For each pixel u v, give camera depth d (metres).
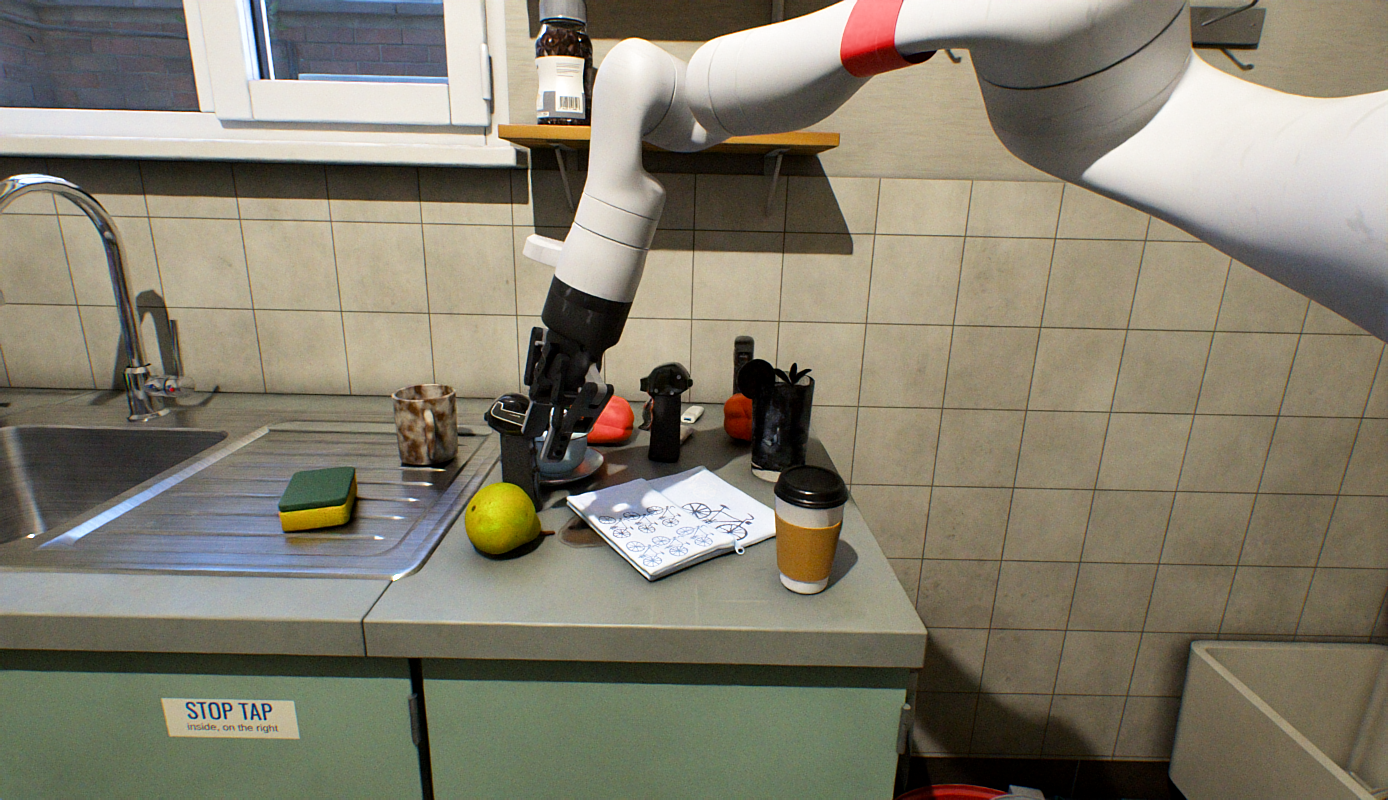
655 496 0.758
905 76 1.031
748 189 1.068
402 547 0.662
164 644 0.559
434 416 0.856
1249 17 0.997
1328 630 1.284
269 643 0.559
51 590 0.583
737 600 0.592
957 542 1.235
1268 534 1.230
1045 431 1.177
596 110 0.530
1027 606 1.271
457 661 0.584
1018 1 0.293
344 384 1.156
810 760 0.612
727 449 0.950
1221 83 0.303
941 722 1.342
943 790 1.105
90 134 1.098
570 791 0.622
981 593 1.264
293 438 0.964
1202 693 1.231
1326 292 0.224
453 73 1.052
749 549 0.679
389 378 1.153
